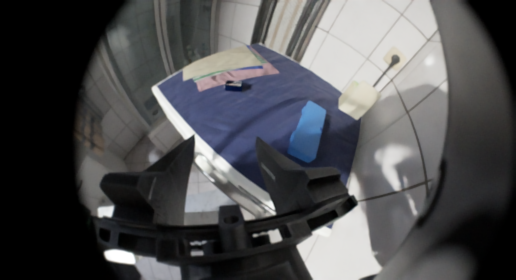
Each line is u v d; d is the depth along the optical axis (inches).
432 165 4.59
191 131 7.73
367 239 5.85
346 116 15.78
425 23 6.36
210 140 8.07
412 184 5.42
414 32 8.53
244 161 8.42
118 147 15.59
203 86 9.82
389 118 11.90
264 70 14.26
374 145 12.15
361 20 11.71
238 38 22.46
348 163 11.95
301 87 15.13
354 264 5.10
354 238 6.80
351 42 15.17
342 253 6.57
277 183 3.54
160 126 23.28
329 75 21.42
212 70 11.07
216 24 19.80
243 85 11.78
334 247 7.66
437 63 6.06
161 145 26.48
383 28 10.94
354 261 5.29
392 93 13.85
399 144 8.44
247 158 8.61
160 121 23.14
